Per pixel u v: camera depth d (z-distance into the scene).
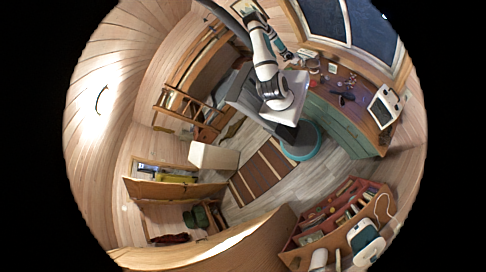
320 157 1.205
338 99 0.556
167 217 1.220
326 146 1.186
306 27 0.532
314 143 1.103
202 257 0.266
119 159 1.083
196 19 1.220
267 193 1.534
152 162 1.825
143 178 3.439
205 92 2.770
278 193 1.427
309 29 0.533
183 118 1.875
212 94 2.557
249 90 0.468
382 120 0.248
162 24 0.628
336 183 0.948
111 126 0.671
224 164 1.767
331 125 0.879
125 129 1.447
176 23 1.041
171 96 1.512
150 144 2.095
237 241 0.468
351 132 0.573
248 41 0.362
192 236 1.226
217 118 2.327
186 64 1.256
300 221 0.887
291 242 0.534
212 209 1.892
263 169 1.707
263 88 0.386
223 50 2.139
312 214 0.928
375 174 0.525
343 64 0.531
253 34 0.305
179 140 2.982
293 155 1.235
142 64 1.019
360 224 0.162
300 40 0.707
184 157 2.798
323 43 0.562
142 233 0.570
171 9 0.446
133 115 1.856
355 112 0.454
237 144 2.227
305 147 1.164
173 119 2.767
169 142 2.721
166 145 2.551
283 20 0.581
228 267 0.249
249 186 1.770
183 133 2.963
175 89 1.390
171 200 1.555
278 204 1.362
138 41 0.438
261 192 1.598
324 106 0.740
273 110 0.505
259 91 0.404
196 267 0.173
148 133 2.239
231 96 0.471
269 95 0.399
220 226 1.691
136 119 1.985
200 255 0.311
